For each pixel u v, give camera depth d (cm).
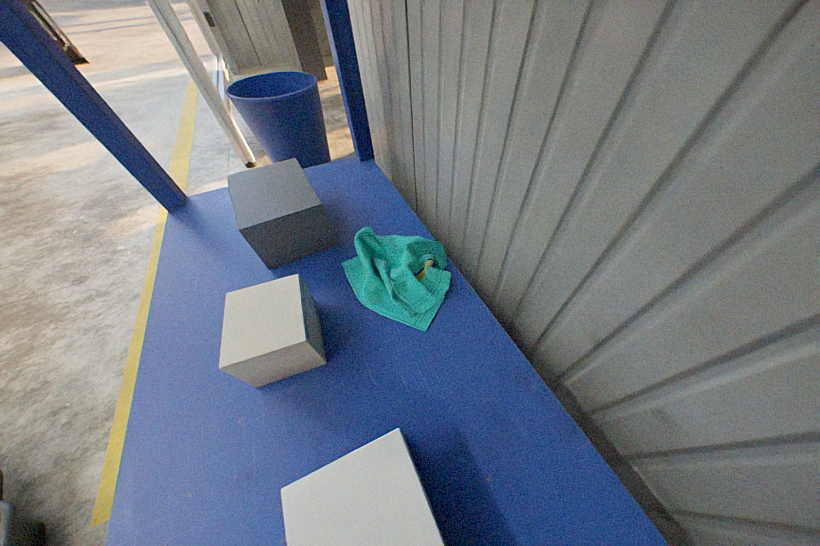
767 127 14.9
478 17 30.3
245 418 34.1
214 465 31.0
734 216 17.4
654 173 20.6
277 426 33.4
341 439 32.4
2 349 63.1
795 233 15.4
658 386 27.0
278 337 32.2
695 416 24.7
